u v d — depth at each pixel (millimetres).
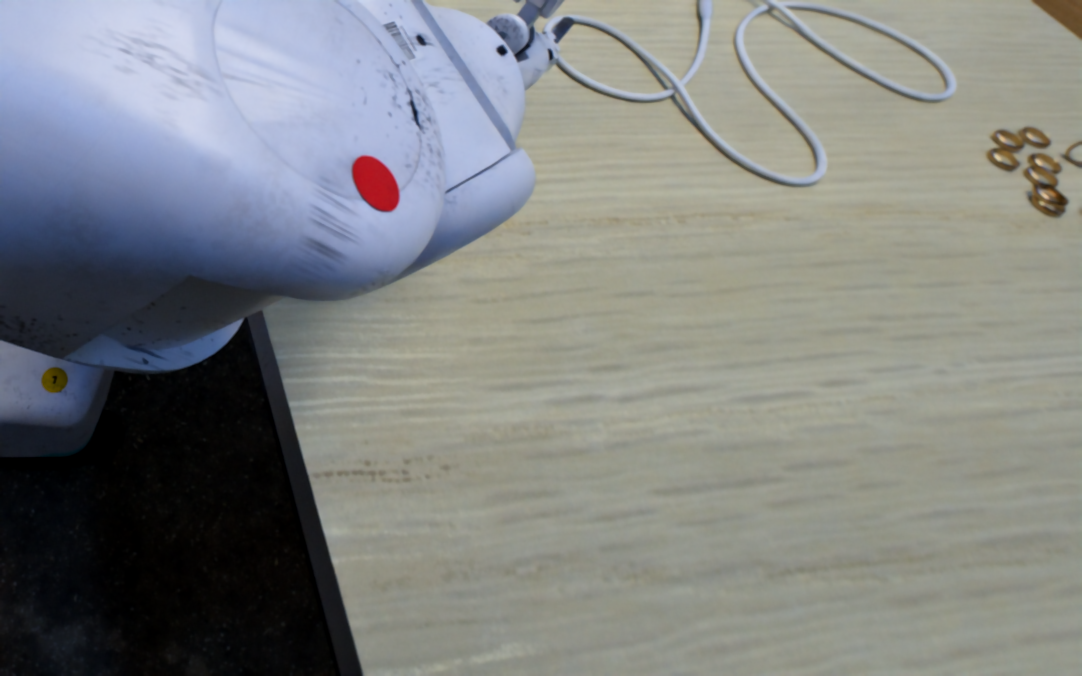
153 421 1074
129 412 1078
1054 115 532
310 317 361
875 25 568
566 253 404
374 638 282
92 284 117
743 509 330
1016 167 487
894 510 338
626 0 555
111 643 904
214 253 109
